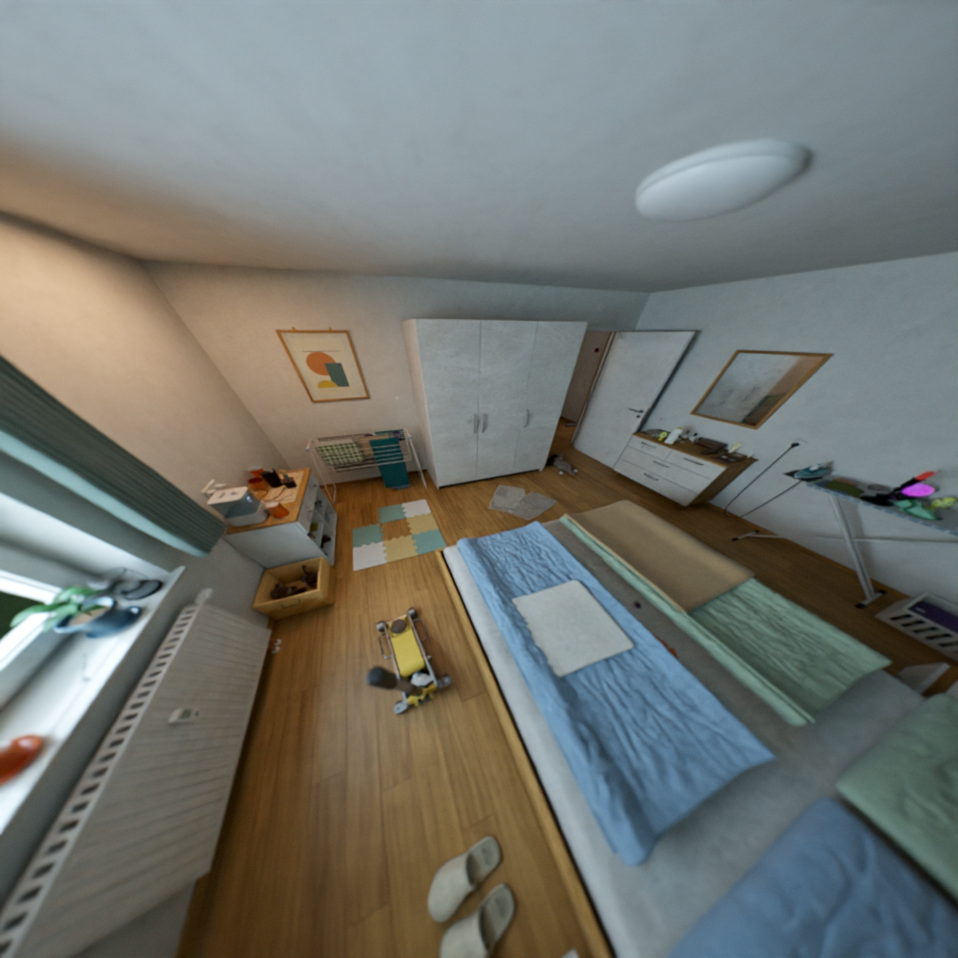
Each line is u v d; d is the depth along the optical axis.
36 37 0.370
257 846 0.926
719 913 0.586
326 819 0.978
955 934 0.547
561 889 0.855
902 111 0.491
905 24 0.353
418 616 1.680
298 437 2.543
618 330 2.849
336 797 1.024
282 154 0.612
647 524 1.701
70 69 0.415
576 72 0.419
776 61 0.402
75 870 0.570
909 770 0.753
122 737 0.725
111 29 0.361
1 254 0.862
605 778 0.728
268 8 0.337
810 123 0.520
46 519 0.776
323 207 0.869
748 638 1.093
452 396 2.208
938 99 0.466
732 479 2.448
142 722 0.764
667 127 0.530
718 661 1.056
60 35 0.368
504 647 1.139
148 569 1.035
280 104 0.478
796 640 1.090
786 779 0.803
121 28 0.359
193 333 1.779
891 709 0.953
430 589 1.858
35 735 0.633
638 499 2.872
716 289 2.202
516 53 0.391
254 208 0.877
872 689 1.006
